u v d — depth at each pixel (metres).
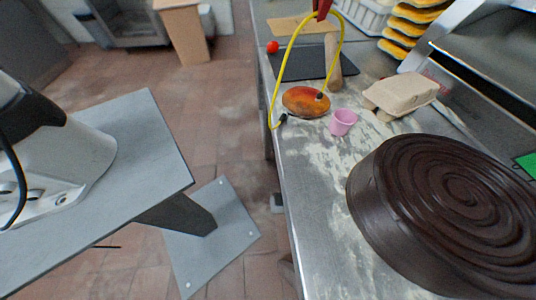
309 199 0.271
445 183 0.208
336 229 0.244
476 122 0.328
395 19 0.497
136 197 0.255
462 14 0.346
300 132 0.359
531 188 0.200
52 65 1.951
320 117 0.386
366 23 0.668
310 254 0.226
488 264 0.157
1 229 0.219
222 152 1.337
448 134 0.350
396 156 0.237
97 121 0.357
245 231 0.975
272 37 0.667
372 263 0.219
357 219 0.241
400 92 0.330
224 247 0.928
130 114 0.369
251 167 1.249
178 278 0.849
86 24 2.218
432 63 0.397
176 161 0.293
